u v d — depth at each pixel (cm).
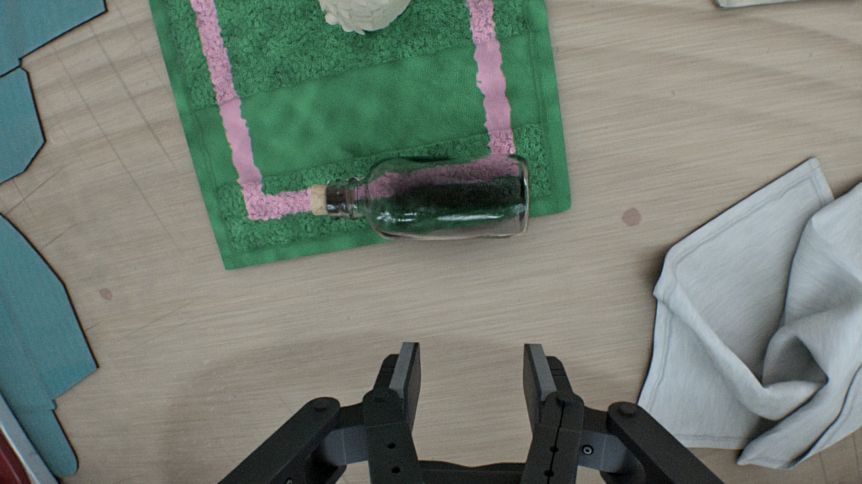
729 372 21.1
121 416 29.3
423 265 24.6
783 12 19.8
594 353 25.2
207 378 27.7
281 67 22.1
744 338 24.1
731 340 24.2
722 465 26.6
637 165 22.4
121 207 25.2
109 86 23.4
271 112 22.7
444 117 22.1
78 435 30.3
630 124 21.9
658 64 21.1
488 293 24.8
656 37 20.7
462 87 21.7
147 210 25.1
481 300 24.9
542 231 23.6
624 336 24.8
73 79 23.4
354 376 26.8
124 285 26.5
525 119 21.9
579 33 21.0
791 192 21.8
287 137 23.0
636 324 24.6
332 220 23.9
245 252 24.8
